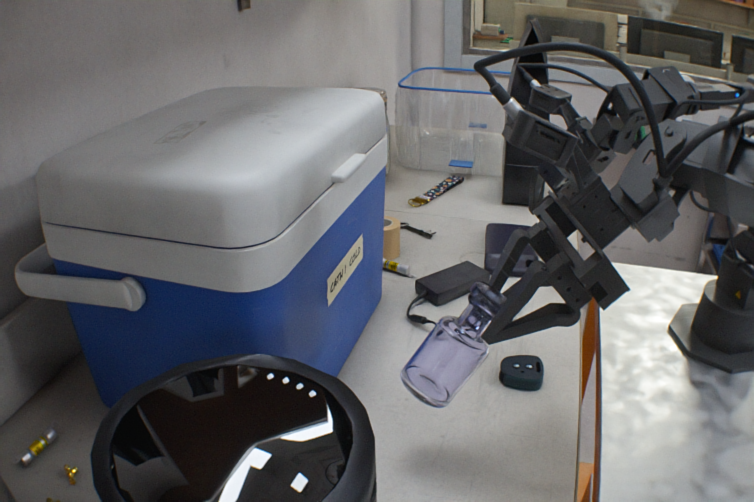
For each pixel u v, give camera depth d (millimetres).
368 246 671
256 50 1039
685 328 881
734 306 800
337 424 293
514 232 483
